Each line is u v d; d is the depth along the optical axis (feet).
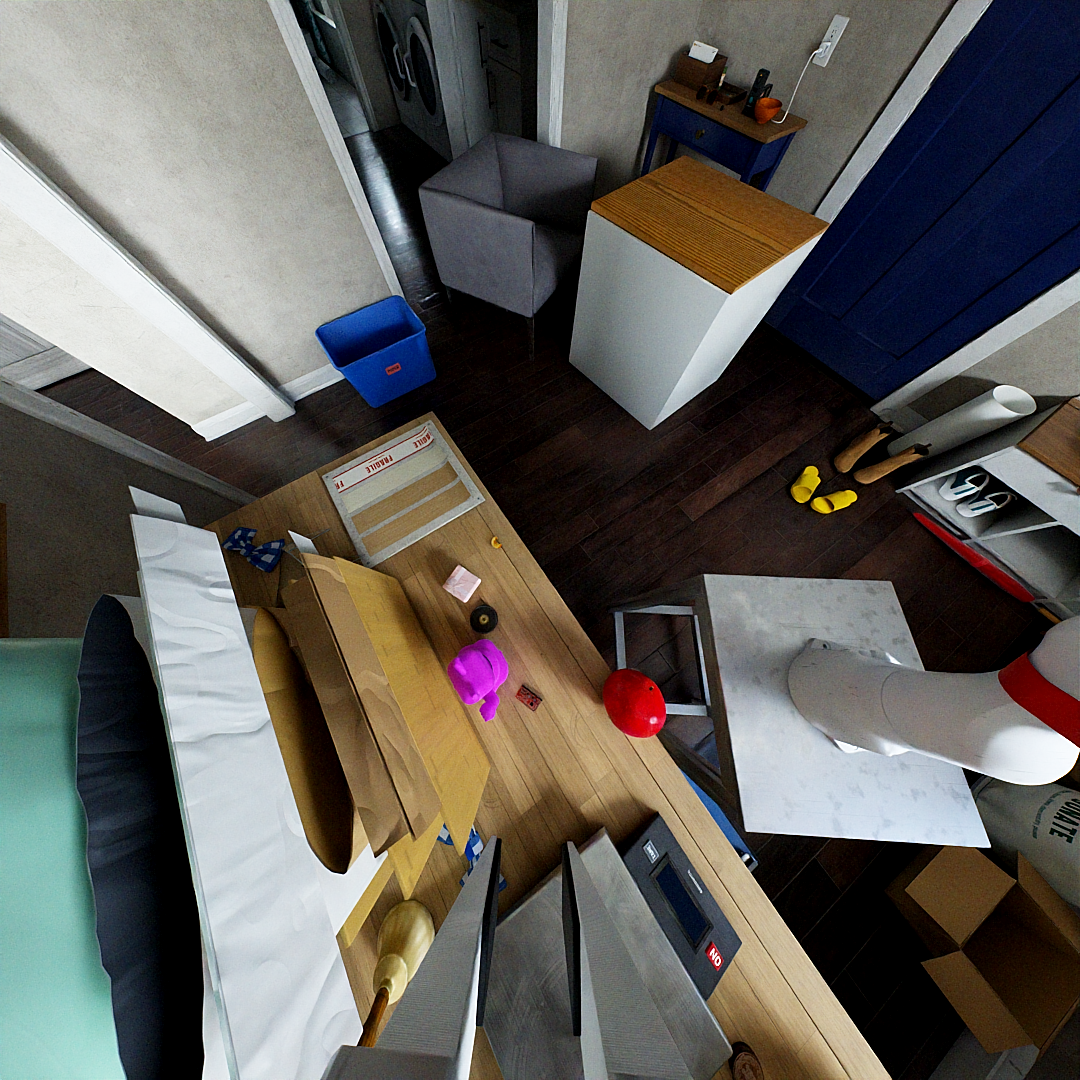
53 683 0.668
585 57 4.691
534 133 7.190
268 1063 0.362
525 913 1.274
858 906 3.419
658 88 5.258
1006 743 1.004
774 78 4.737
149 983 0.522
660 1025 0.186
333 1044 0.425
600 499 5.321
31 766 0.566
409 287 7.525
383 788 0.724
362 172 9.618
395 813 0.706
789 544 4.942
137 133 3.249
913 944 3.300
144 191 3.540
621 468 5.532
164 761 0.711
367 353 6.236
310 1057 0.397
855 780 1.596
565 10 4.176
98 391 6.559
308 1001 0.427
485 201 5.302
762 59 4.736
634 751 1.574
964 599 4.564
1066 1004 2.696
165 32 2.935
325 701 0.793
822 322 5.796
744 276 3.465
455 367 6.527
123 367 4.588
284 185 4.070
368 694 0.696
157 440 6.043
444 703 1.482
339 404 6.247
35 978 0.462
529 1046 1.143
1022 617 4.451
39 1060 0.437
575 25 4.370
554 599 1.861
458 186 4.967
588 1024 0.212
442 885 1.409
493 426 5.944
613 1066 0.167
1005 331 4.190
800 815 1.551
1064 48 3.096
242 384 5.275
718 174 4.251
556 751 1.583
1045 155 3.421
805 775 1.610
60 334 4.019
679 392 5.126
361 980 1.307
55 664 0.699
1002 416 4.208
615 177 6.379
